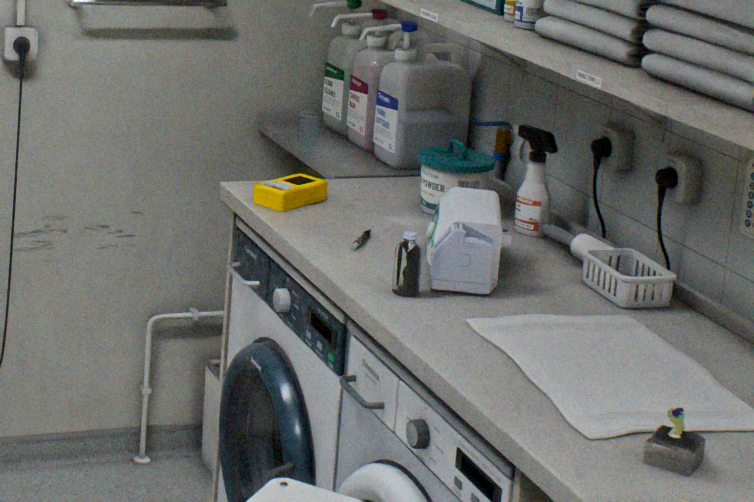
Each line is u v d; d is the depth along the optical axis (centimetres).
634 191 298.6
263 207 320.2
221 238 399.7
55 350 392.2
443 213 285.8
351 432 277.8
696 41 246.0
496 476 226.8
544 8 289.1
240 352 321.8
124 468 396.8
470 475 233.9
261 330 322.1
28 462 394.9
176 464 400.6
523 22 297.3
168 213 394.2
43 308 389.2
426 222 316.1
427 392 248.4
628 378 238.7
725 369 245.7
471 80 361.6
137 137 388.1
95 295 392.6
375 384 267.2
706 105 236.9
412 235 270.1
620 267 286.6
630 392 233.4
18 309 387.3
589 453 212.5
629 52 264.1
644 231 295.4
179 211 395.0
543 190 309.0
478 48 358.5
